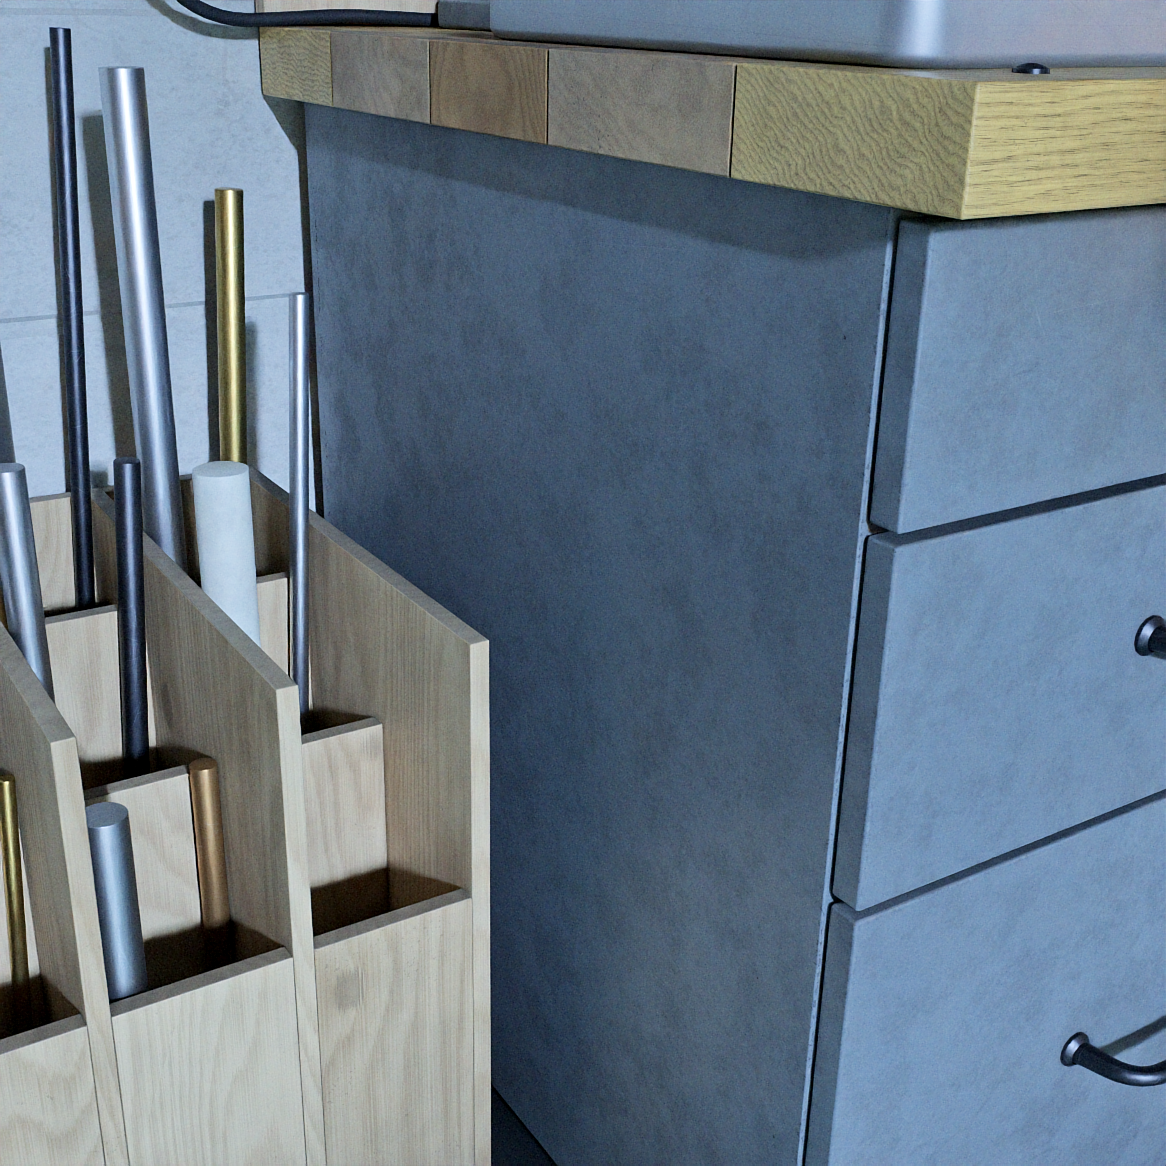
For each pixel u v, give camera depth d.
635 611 0.757
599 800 0.827
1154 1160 0.894
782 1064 0.719
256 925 0.833
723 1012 0.757
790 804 0.674
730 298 0.642
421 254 0.890
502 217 0.798
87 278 0.988
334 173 0.977
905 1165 0.741
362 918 0.947
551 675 0.848
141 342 0.880
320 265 1.026
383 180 0.915
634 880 0.810
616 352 0.727
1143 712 0.722
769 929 0.707
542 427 0.804
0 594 0.854
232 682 0.784
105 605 1.009
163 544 0.929
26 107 0.933
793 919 0.689
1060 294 0.587
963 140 0.489
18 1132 0.727
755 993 0.728
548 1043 0.945
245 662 0.758
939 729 0.638
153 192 0.859
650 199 0.679
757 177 0.581
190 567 1.053
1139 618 0.693
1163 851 0.777
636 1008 0.836
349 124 0.943
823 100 0.542
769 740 0.678
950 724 0.641
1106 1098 0.834
